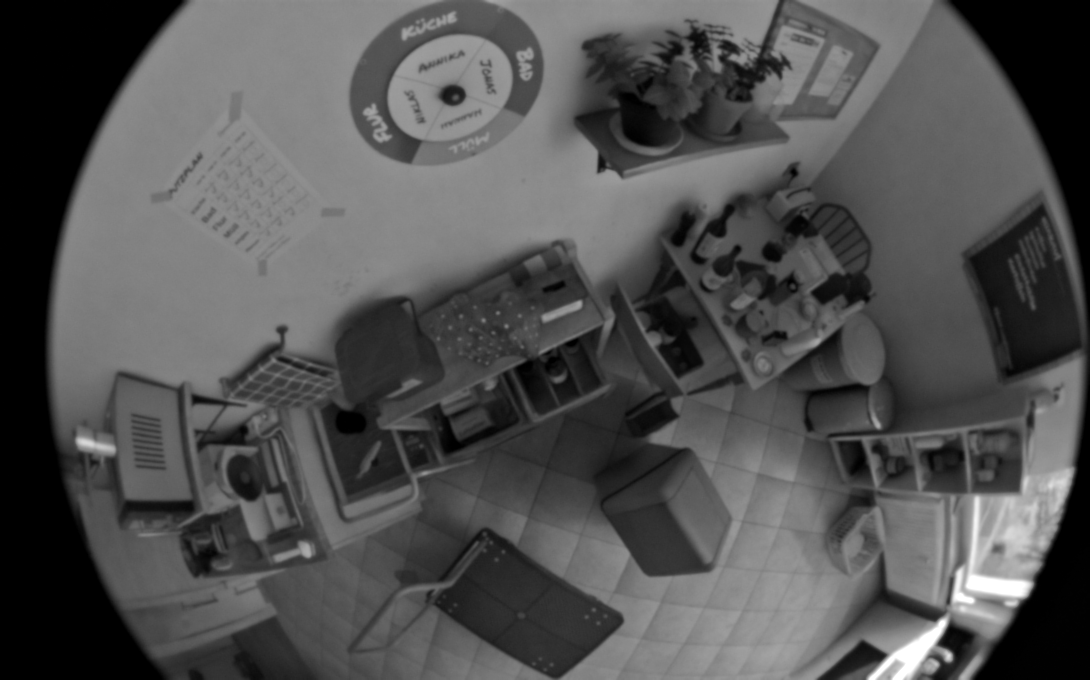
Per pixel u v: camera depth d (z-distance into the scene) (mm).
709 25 310
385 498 1240
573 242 884
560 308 792
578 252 1012
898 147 611
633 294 1692
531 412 1131
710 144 472
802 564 1401
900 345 1039
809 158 948
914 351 951
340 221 458
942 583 572
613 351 1780
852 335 1125
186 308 320
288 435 831
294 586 1401
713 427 1659
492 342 710
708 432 1654
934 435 764
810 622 1257
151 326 252
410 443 1198
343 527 878
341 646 1285
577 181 684
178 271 254
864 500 1461
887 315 1078
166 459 297
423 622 1398
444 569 1500
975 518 497
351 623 1358
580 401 1265
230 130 175
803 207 1061
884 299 1067
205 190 209
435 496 1610
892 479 1103
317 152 313
